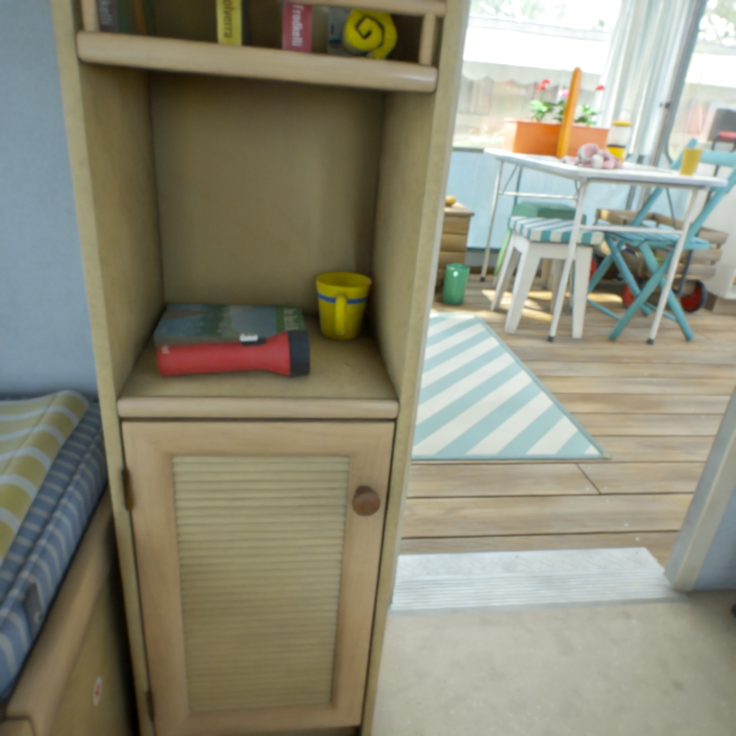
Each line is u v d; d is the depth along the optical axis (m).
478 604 1.132
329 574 0.711
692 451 1.762
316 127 0.741
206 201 0.761
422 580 1.178
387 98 0.713
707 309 3.248
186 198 0.756
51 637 0.532
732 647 1.091
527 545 1.310
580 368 2.301
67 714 0.556
